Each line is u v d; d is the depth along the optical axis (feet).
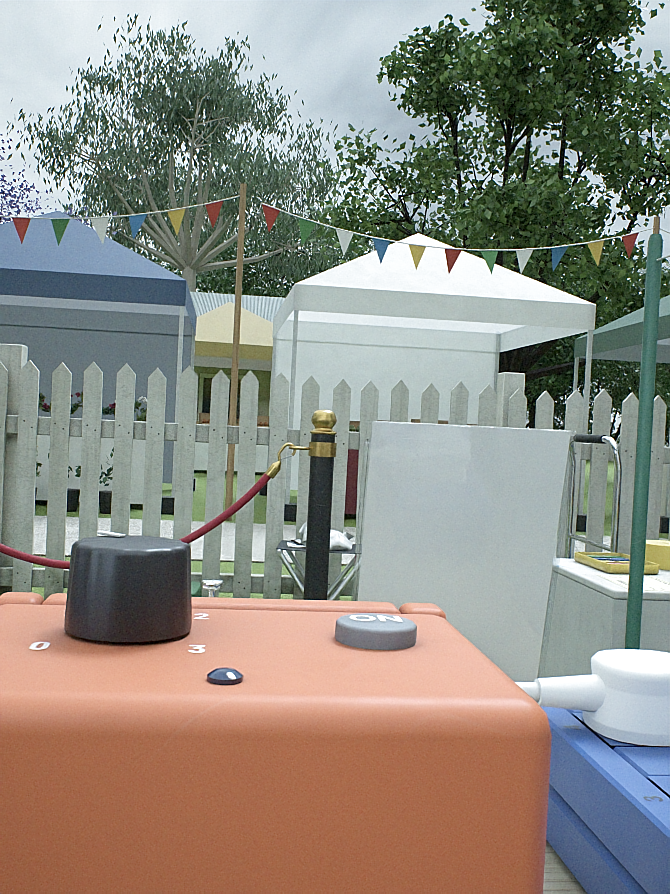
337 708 0.337
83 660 0.374
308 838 0.332
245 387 11.403
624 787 0.864
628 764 0.926
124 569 0.401
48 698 0.327
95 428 11.210
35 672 0.354
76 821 0.322
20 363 11.264
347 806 0.333
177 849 0.327
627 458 11.999
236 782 0.328
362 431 11.588
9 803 0.320
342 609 0.513
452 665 0.395
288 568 10.358
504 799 0.340
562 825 1.000
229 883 0.329
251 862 0.330
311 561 5.858
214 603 0.507
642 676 0.988
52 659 0.374
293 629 0.450
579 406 11.903
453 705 0.344
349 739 0.333
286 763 0.330
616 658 1.037
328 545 5.888
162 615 0.408
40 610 0.465
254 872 0.330
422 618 0.491
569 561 5.670
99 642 0.405
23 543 11.154
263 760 0.329
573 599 5.193
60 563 5.717
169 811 0.326
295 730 0.331
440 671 0.385
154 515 11.323
